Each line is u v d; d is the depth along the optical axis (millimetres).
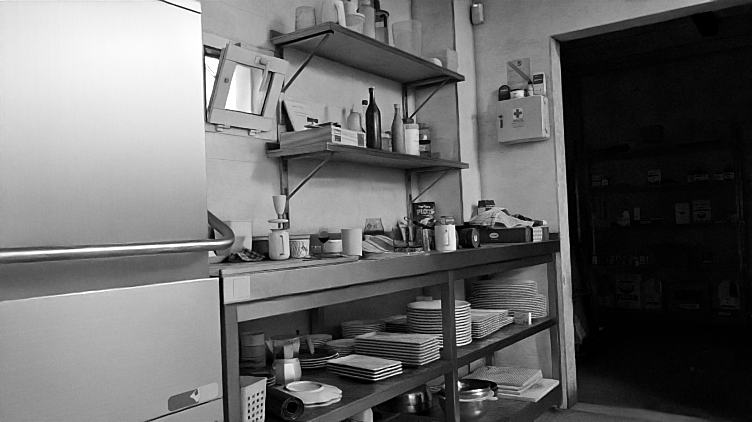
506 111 3449
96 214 1172
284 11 2726
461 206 3448
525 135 3386
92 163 1170
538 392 3066
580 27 3326
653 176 5861
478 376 3266
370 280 1883
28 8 1087
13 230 1047
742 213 5542
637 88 6078
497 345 2675
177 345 1297
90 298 1145
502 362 3576
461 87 3515
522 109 3396
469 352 2469
